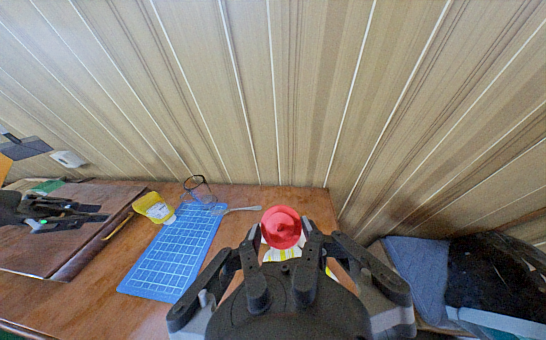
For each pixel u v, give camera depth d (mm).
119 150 594
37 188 651
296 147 464
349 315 58
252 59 314
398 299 62
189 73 351
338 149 447
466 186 482
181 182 703
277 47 293
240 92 366
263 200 542
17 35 341
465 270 527
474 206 546
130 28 304
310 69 312
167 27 294
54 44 345
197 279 93
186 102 405
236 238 433
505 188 465
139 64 351
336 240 107
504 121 329
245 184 644
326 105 360
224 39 296
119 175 735
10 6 303
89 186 618
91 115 484
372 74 303
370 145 422
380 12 241
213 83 360
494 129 344
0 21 325
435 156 418
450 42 254
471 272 505
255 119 414
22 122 553
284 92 352
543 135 338
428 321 507
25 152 216
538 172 408
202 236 446
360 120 375
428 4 228
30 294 365
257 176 593
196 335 66
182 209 542
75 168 745
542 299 345
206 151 531
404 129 375
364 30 259
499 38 242
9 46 361
